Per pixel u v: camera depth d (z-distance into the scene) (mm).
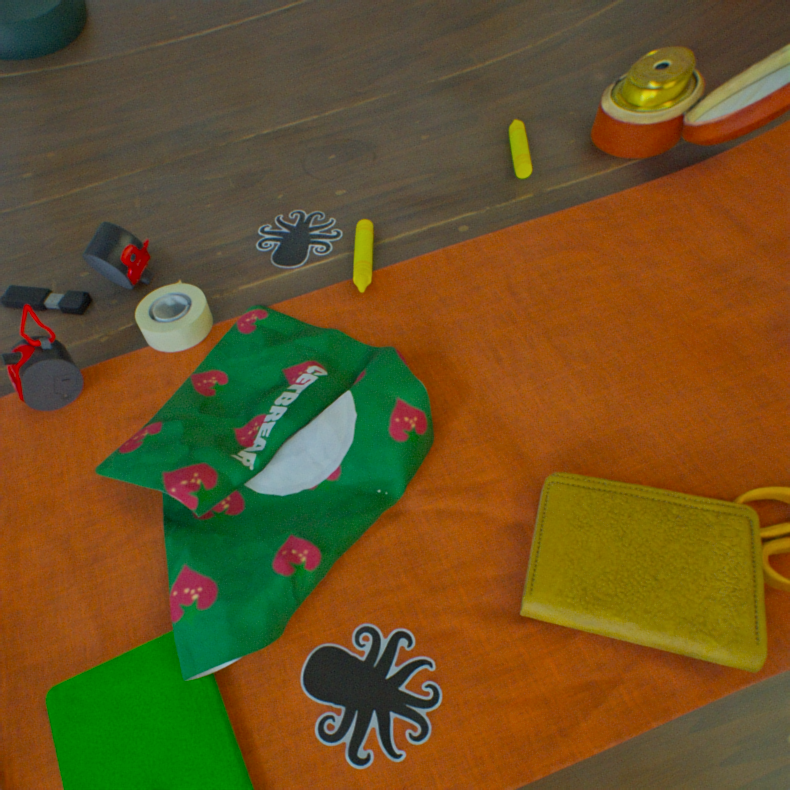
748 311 408
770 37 548
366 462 360
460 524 349
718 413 370
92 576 356
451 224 485
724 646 278
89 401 426
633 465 357
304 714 305
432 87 594
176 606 317
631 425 371
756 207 457
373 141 556
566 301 429
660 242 450
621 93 497
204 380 422
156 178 562
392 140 554
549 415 381
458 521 350
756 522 311
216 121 603
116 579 354
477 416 386
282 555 324
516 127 521
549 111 553
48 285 498
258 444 365
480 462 369
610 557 308
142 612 341
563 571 307
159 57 679
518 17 636
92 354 451
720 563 298
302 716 304
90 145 604
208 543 340
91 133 615
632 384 387
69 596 351
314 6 701
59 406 423
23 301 477
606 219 469
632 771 278
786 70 471
